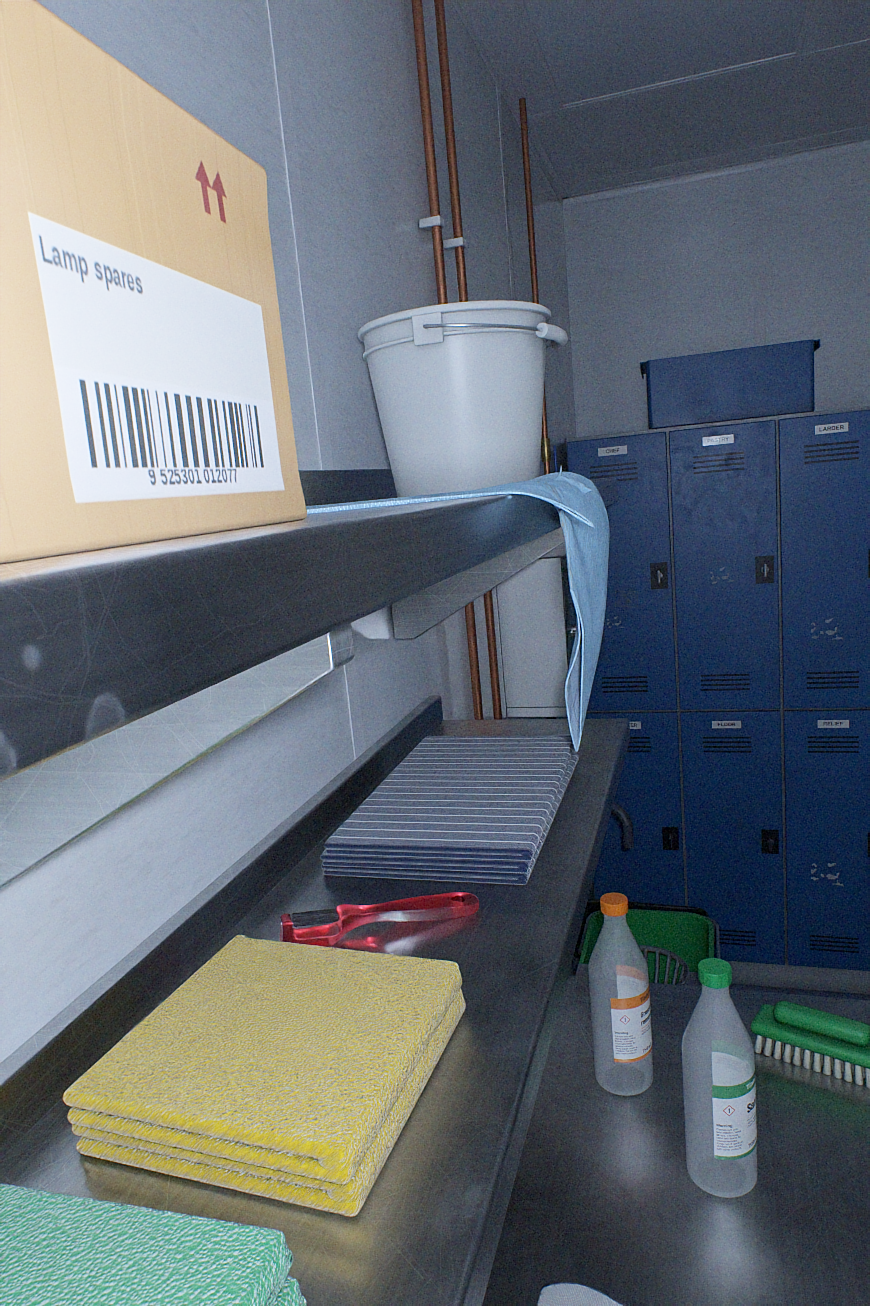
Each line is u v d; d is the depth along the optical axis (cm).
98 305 23.7
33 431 21.2
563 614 173.1
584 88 210.9
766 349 245.6
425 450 93.0
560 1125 106.6
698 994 130.2
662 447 252.7
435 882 79.7
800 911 269.5
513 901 74.7
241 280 32.1
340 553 28.3
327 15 106.4
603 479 105.7
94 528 23.2
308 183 99.6
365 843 81.9
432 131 135.5
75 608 16.3
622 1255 88.1
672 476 253.6
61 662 15.9
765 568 248.6
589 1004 130.3
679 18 182.1
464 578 116.0
